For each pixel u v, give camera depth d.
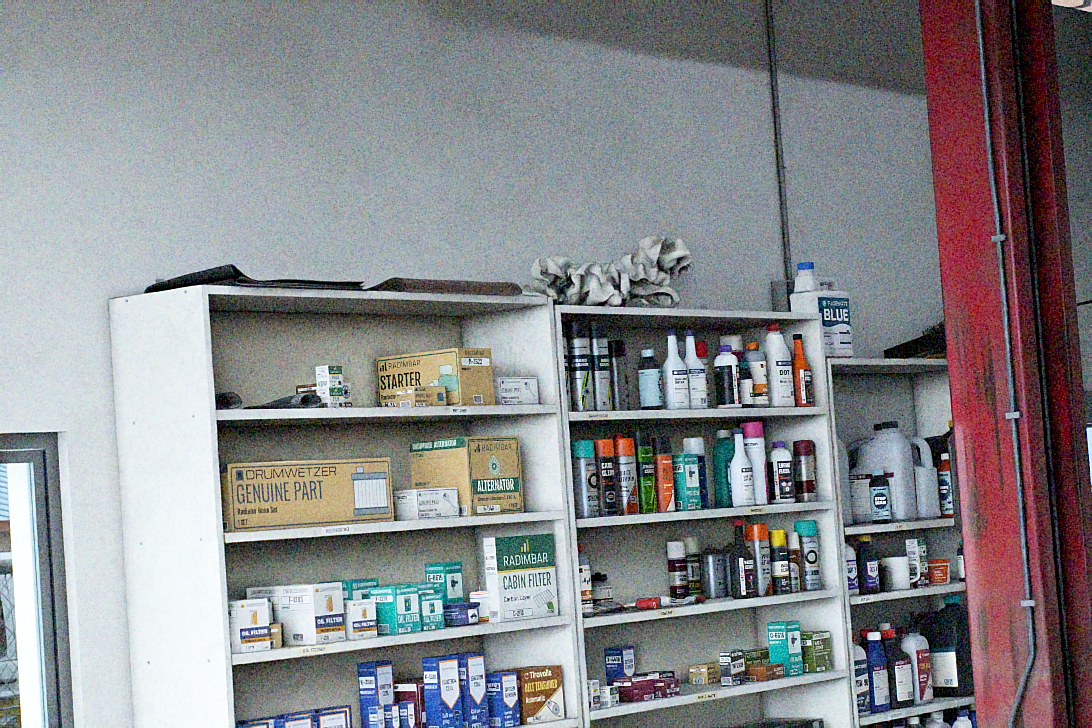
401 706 6.059
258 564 6.097
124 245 5.872
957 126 5.691
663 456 6.928
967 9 5.676
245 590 6.057
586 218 7.211
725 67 7.812
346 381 6.388
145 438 5.740
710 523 7.525
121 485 5.788
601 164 7.288
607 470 6.741
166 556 5.698
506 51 7.004
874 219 8.396
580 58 7.257
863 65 8.430
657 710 7.246
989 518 5.640
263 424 6.082
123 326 5.785
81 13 5.837
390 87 6.625
